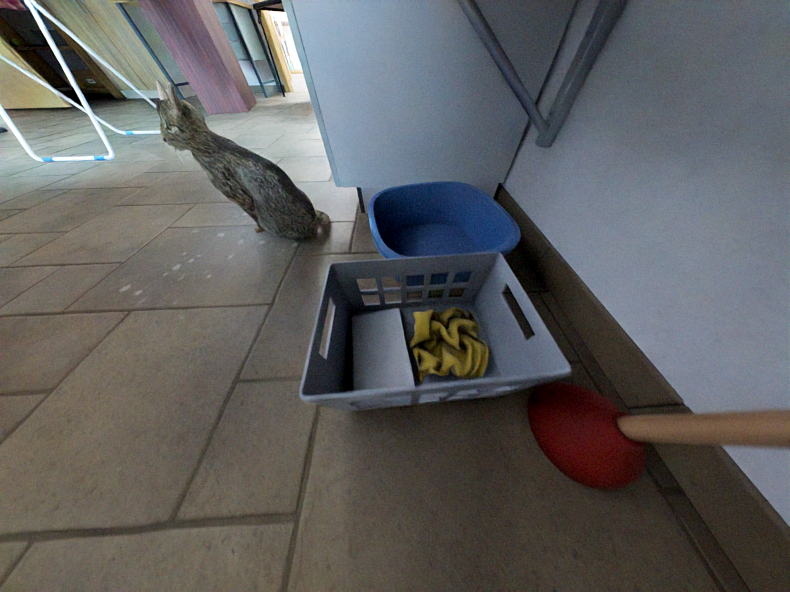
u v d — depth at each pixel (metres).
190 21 1.483
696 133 0.239
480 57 0.420
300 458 0.284
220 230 0.651
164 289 0.490
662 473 0.271
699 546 0.231
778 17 0.186
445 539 0.236
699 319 0.243
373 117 0.492
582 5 0.371
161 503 0.257
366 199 0.666
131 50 2.271
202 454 0.289
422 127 0.513
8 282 0.510
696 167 0.240
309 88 0.446
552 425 0.272
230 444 0.295
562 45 0.417
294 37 0.387
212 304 0.460
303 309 0.448
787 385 0.189
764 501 0.202
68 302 0.467
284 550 0.232
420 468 0.276
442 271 0.348
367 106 0.474
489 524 0.243
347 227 0.656
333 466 0.278
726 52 0.215
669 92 0.260
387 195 0.546
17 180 0.927
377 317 0.386
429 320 0.360
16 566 0.227
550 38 0.404
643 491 0.260
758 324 0.203
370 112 0.483
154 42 2.304
